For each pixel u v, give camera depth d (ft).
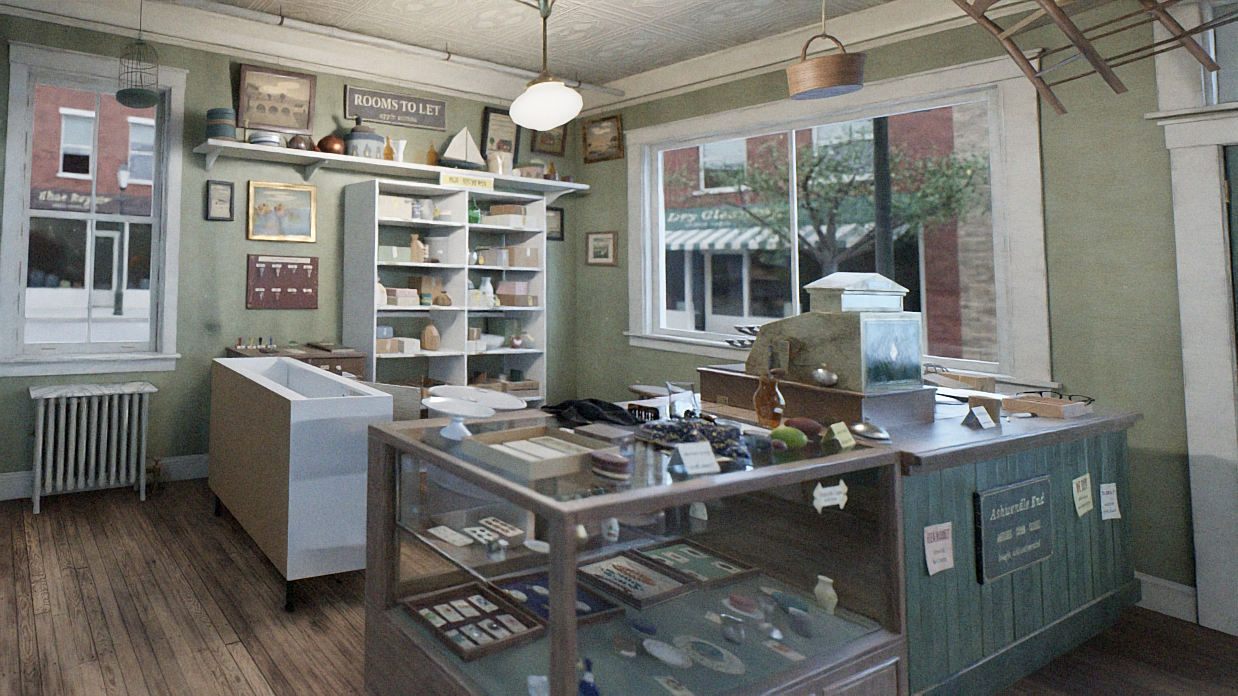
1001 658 5.601
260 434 7.610
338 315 12.367
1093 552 6.693
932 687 5.077
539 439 4.840
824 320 6.019
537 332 13.226
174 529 8.838
